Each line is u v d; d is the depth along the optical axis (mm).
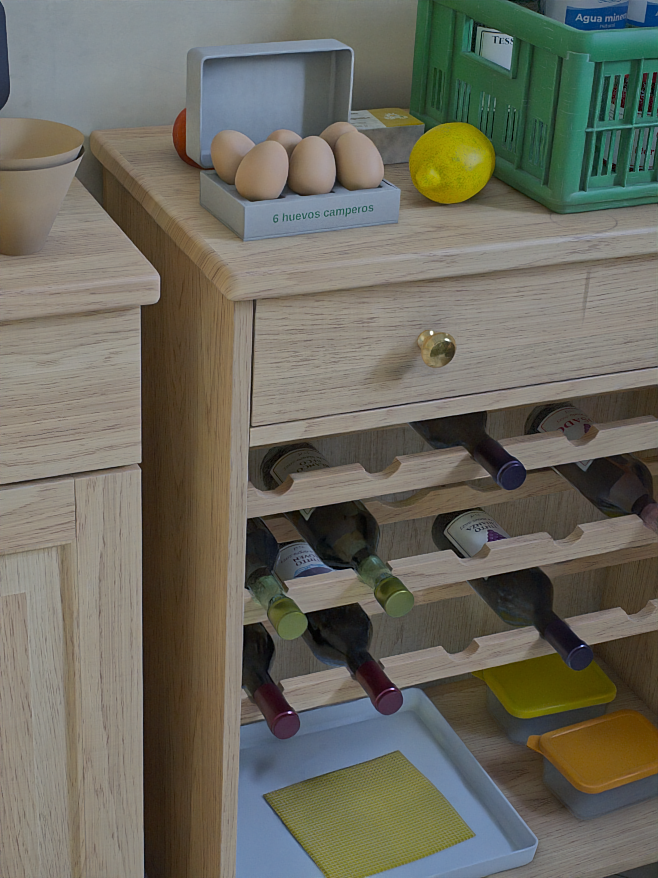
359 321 1353
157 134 1589
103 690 1436
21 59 1545
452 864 1824
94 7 1551
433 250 1331
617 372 1504
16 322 1236
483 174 1415
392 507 1782
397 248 1329
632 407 2054
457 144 1399
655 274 1464
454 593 1881
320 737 2022
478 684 2149
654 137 1483
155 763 1774
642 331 1489
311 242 1331
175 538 1562
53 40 1550
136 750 1484
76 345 1266
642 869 1951
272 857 1819
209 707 1535
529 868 1831
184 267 1406
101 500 1342
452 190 1407
